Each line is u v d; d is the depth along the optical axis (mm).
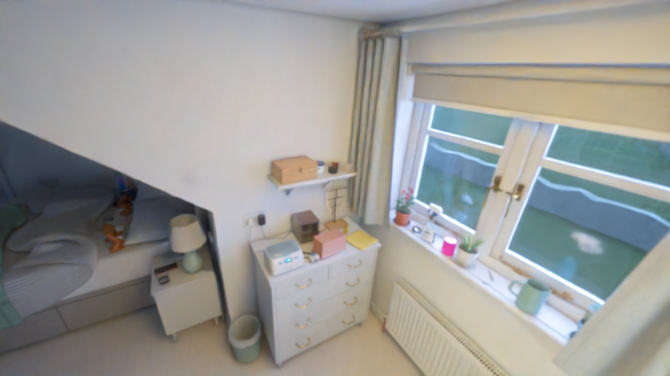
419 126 1725
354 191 1902
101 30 1053
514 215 1320
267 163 1628
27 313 1791
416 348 1748
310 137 1705
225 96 1366
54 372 1772
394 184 1911
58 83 1051
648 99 824
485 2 1066
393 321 1921
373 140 1598
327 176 1669
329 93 1651
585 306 1133
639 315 753
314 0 1140
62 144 1127
